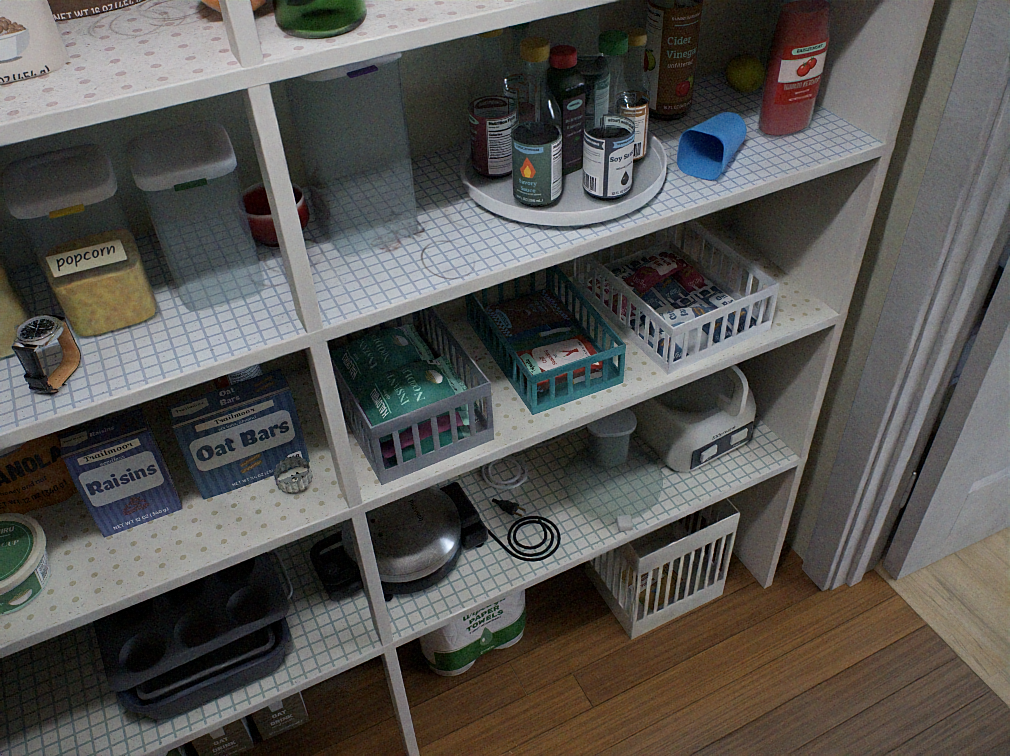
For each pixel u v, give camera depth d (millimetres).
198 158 930
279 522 1179
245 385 1166
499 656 1867
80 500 1219
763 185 1180
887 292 1480
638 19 1300
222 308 1026
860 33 1219
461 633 1744
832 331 1475
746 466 1667
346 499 1182
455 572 1519
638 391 1334
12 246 1088
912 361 1507
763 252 1570
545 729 1750
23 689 1390
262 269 1079
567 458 1697
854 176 1316
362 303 1024
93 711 1360
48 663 1422
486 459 1259
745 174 1197
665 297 1486
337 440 1107
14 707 1369
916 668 1816
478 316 1469
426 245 1103
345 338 1406
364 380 1298
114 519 1160
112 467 1109
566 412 1308
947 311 1456
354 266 1077
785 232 1499
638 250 1587
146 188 910
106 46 829
